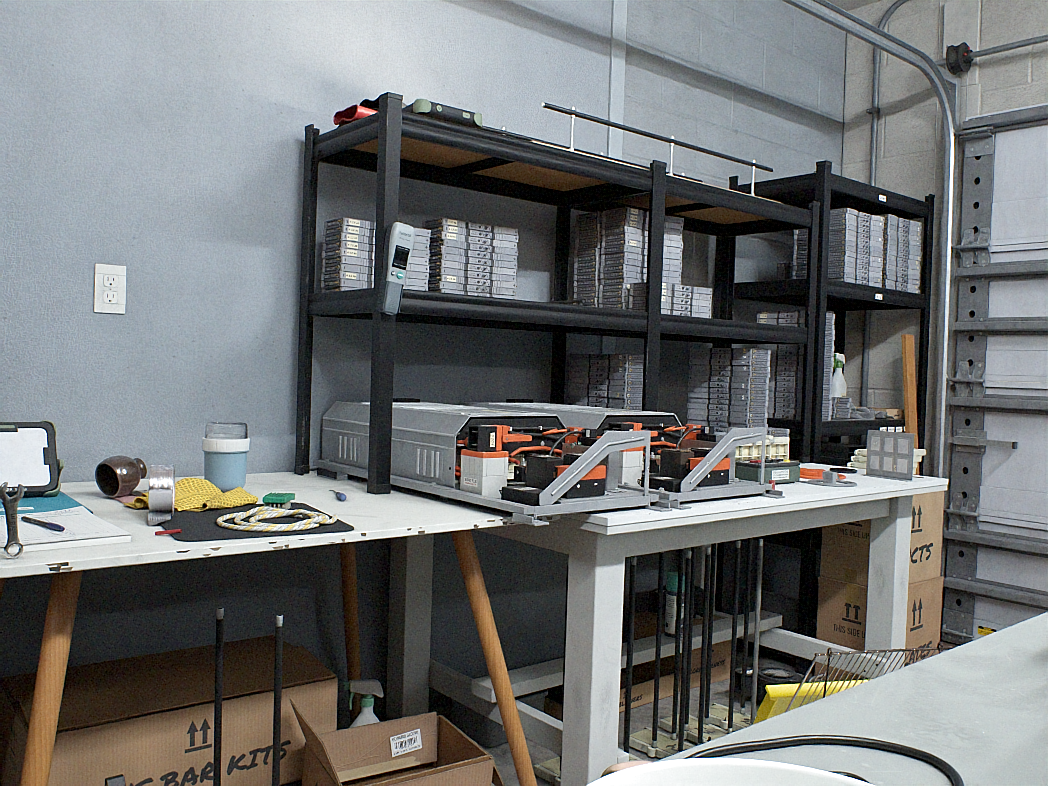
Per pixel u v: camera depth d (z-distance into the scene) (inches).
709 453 82.28
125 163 83.78
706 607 96.26
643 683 112.08
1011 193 136.15
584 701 76.97
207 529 60.47
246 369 92.11
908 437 105.85
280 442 94.79
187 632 89.22
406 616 99.35
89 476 82.86
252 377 92.55
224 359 90.60
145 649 86.66
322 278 93.11
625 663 102.89
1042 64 134.71
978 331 139.30
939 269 146.10
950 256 140.80
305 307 91.74
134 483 72.60
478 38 108.99
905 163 151.56
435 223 98.81
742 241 143.31
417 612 100.26
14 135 77.78
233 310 91.00
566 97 118.39
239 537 58.37
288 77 93.72
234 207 90.63
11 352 78.35
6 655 78.93
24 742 66.36
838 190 126.69
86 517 61.46
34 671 80.43
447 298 84.91
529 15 113.89
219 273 89.93
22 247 78.56
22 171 78.31
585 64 120.32
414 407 88.58
